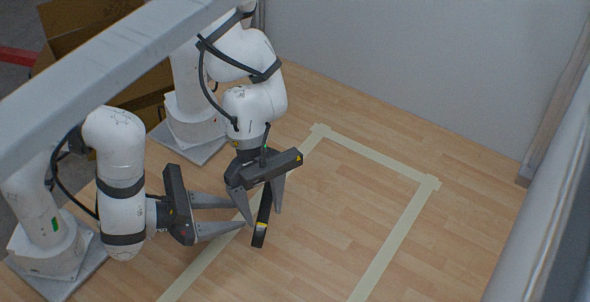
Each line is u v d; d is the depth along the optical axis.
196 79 1.208
